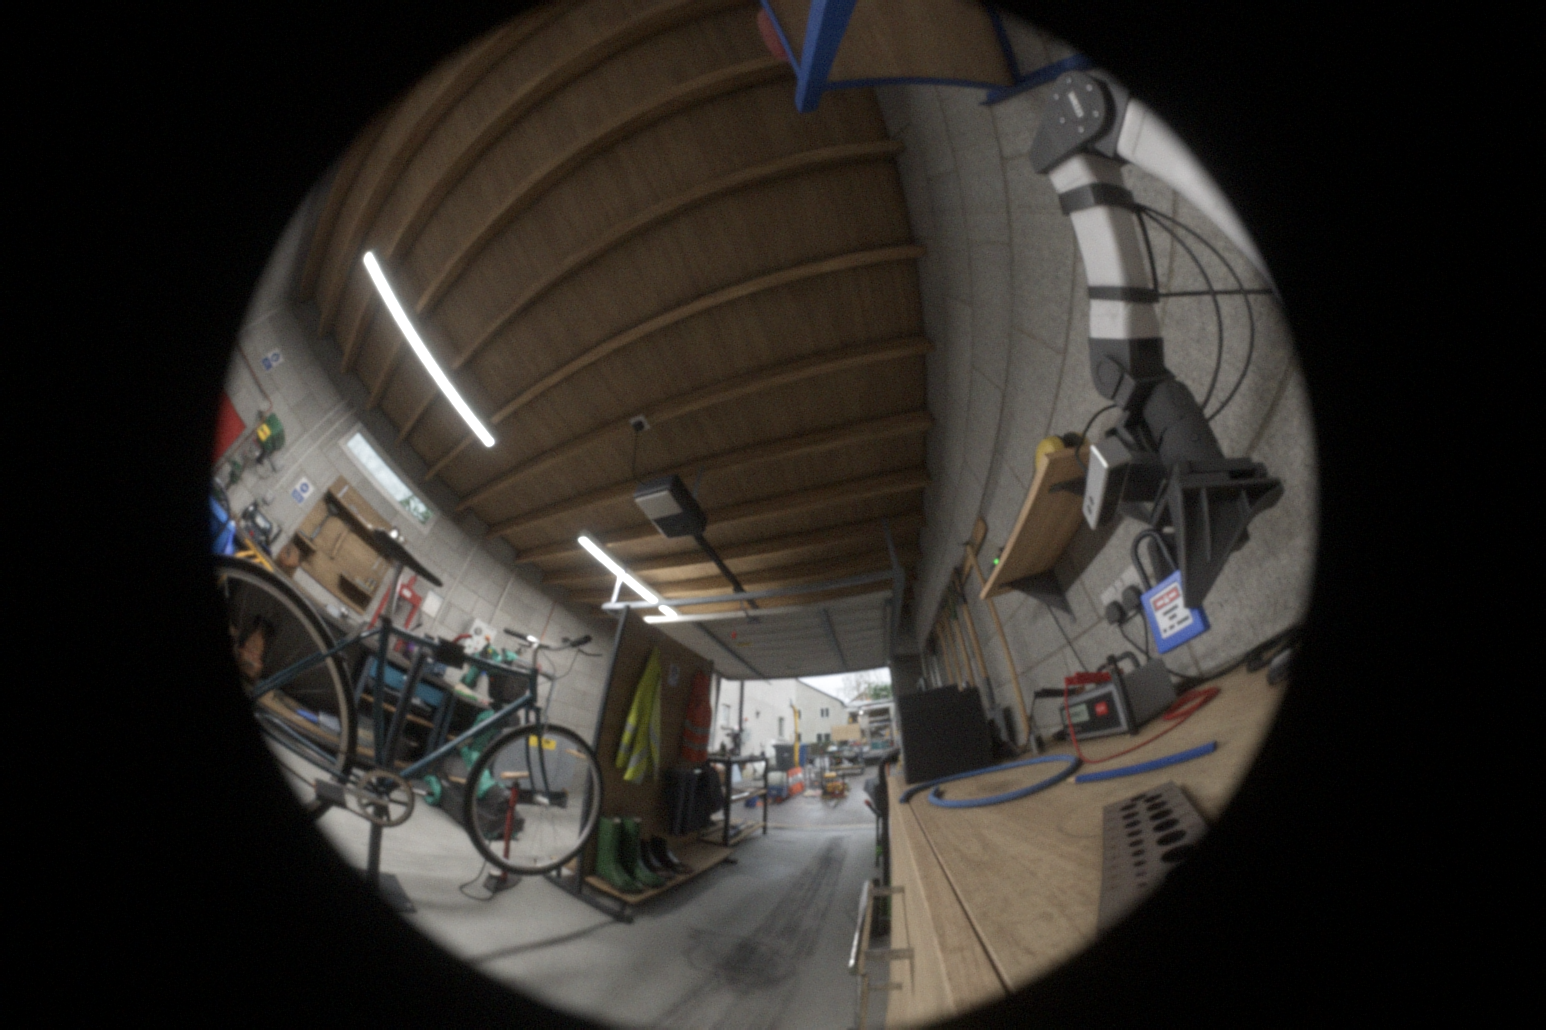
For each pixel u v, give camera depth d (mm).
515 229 821
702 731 1869
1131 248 94
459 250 722
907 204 824
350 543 1050
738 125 632
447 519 2019
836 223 936
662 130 623
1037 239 367
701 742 1817
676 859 987
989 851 90
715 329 1303
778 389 1532
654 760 1311
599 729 1199
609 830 853
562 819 1414
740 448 1813
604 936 330
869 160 716
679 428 1713
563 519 2351
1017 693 743
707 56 375
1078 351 406
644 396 1558
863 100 514
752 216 929
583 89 399
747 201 881
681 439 1769
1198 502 80
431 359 1026
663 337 1323
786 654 2907
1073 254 299
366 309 722
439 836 437
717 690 3413
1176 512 92
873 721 9435
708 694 2133
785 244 1016
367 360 1044
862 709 9300
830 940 436
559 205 793
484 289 998
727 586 2772
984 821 142
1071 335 408
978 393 933
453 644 606
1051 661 643
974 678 1233
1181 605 78
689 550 2593
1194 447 91
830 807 2974
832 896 803
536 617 2803
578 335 1277
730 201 880
